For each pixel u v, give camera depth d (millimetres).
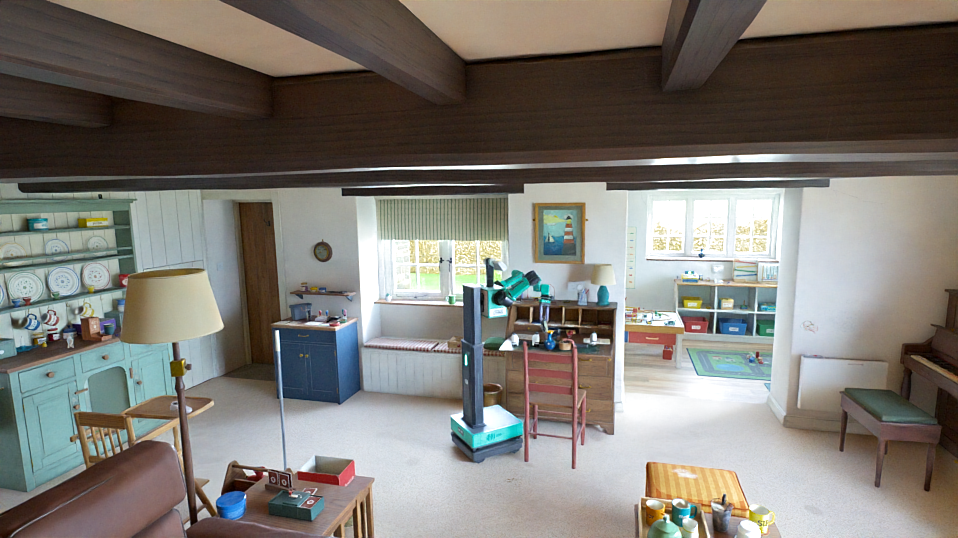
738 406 4752
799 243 4105
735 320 7018
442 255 5323
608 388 4182
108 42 808
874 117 896
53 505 1599
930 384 4014
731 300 6768
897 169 2418
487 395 4466
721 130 962
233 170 1258
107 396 4295
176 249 5179
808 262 4106
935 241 3870
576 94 1016
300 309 5114
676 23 675
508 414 4068
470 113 1072
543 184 4542
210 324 2356
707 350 6435
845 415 3855
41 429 3581
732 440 4103
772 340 6689
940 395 3932
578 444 4072
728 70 945
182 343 5278
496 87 1050
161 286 2222
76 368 3799
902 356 3964
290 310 5388
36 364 3517
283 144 1200
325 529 2257
